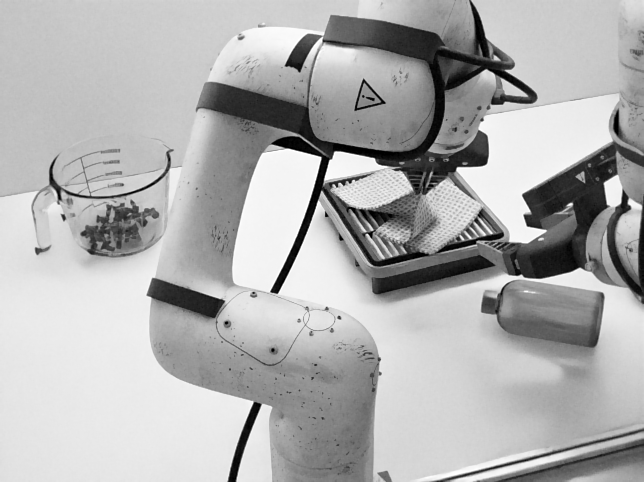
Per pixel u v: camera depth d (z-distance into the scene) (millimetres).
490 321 1182
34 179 1408
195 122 761
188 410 1075
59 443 1040
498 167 1449
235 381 723
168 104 1403
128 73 1360
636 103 843
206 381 736
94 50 1328
